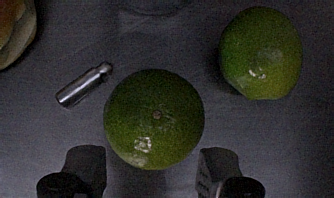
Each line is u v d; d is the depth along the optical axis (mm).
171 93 125
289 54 122
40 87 187
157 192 168
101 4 189
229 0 178
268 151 162
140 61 181
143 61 180
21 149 183
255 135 164
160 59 179
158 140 123
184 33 179
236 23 139
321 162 154
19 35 181
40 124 184
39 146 182
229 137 167
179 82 131
